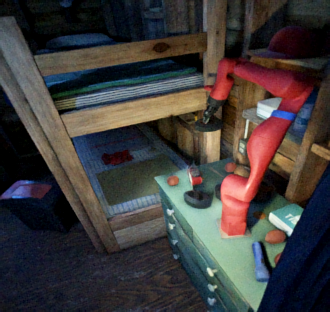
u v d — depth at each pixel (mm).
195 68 1277
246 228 1053
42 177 2873
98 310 1578
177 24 1654
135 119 1259
